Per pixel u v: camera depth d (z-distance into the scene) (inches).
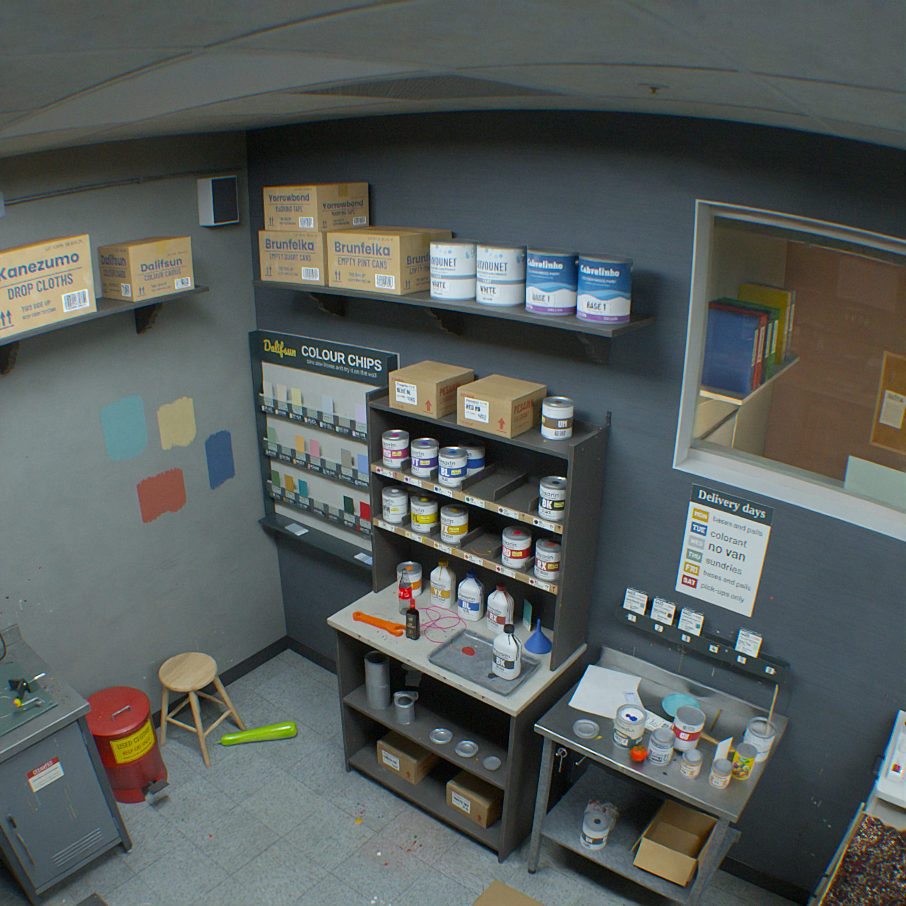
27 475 115.64
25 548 119.04
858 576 86.50
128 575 137.93
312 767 144.61
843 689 92.87
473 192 102.41
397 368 124.01
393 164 109.01
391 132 106.71
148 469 134.75
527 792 121.08
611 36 34.50
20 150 88.95
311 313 132.88
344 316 128.01
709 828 110.04
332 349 131.20
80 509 125.75
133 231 116.38
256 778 141.68
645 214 87.73
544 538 109.16
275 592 170.56
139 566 139.39
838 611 89.99
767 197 76.53
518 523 119.11
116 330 120.58
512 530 111.70
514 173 97.02
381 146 108.97
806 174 72.05
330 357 132.27
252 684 167.32
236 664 167.28
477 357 113.61
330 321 130.60
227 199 123.83
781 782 104.54
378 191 112.93
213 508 149.63
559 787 133.04
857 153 66.71
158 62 39.23
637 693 110.45
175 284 112.62
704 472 97.51
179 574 147.62
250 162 128.12
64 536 124.65
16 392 109.61
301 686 166.81
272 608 171.30
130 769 130.69
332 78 57.48
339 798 137.41
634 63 43.50
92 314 102.79
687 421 98.36
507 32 35.97
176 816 132.15
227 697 148.57
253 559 162.33
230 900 115.90
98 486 127.36
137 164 111.99
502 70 52.98
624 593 112.22
